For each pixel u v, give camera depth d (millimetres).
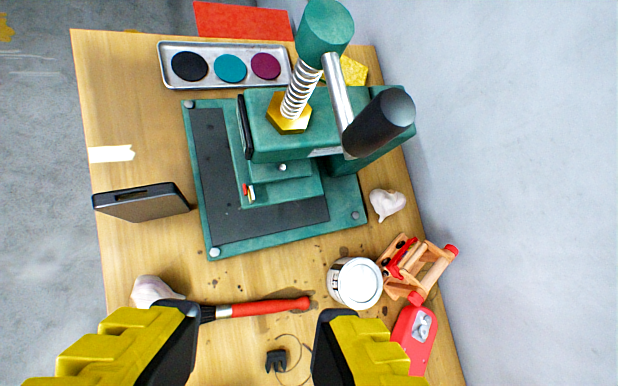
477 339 505
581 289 344
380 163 579
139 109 436
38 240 1047
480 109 425
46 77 1156
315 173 394
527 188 381
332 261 501
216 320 405
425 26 495
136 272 394
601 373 342
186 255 420
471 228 476
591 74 303
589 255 331
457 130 469
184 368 73
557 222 355
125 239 397
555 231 359
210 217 417
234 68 498
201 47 486
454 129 474
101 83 425
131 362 57
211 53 493
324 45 170
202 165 427
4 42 1128
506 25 372
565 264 355
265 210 448
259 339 433
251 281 446
